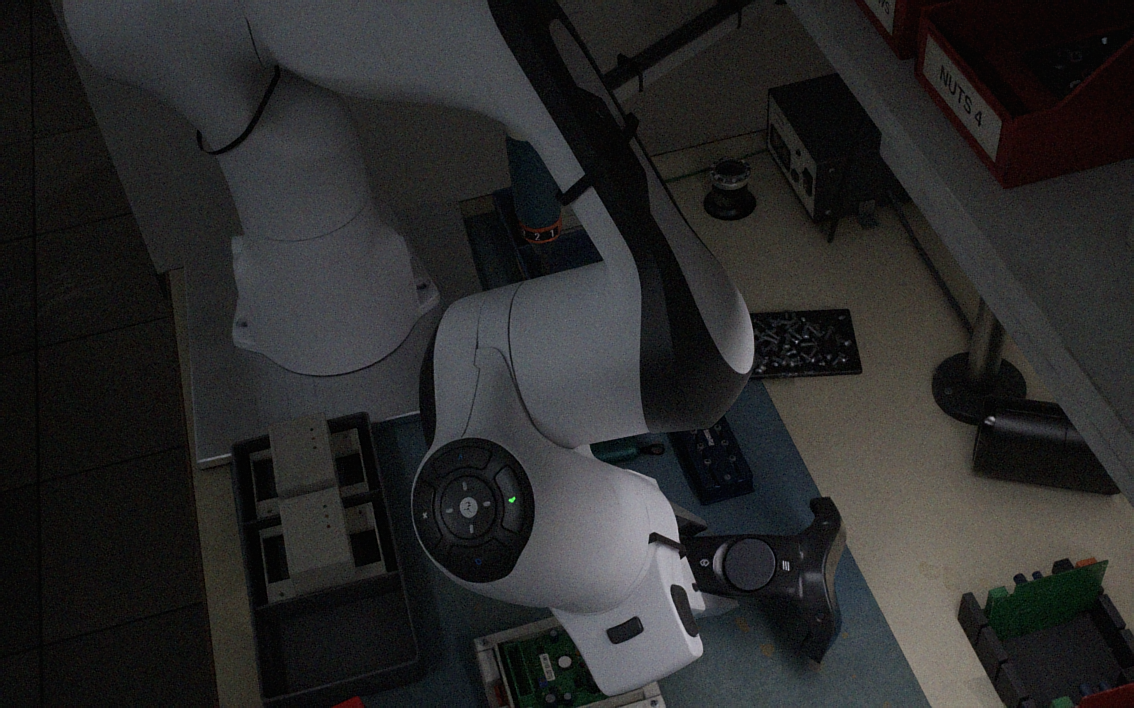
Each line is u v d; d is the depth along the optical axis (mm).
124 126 2369
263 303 1181
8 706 2065
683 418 718
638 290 698
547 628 998
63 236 2804
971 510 1078
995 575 1036
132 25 958
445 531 693
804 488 1101
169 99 1015
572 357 717
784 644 1006
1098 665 973
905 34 760
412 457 1151
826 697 974
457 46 649
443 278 1281
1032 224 674
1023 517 1070
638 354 703
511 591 701
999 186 694
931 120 734
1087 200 683
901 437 1132
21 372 2546
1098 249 658
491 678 984
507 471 681
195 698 2052
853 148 1182
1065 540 1052
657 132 2700
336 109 1086
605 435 745
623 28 2512
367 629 1034
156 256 2574
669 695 984
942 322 1217
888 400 1160
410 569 1074
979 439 1055
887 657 992
